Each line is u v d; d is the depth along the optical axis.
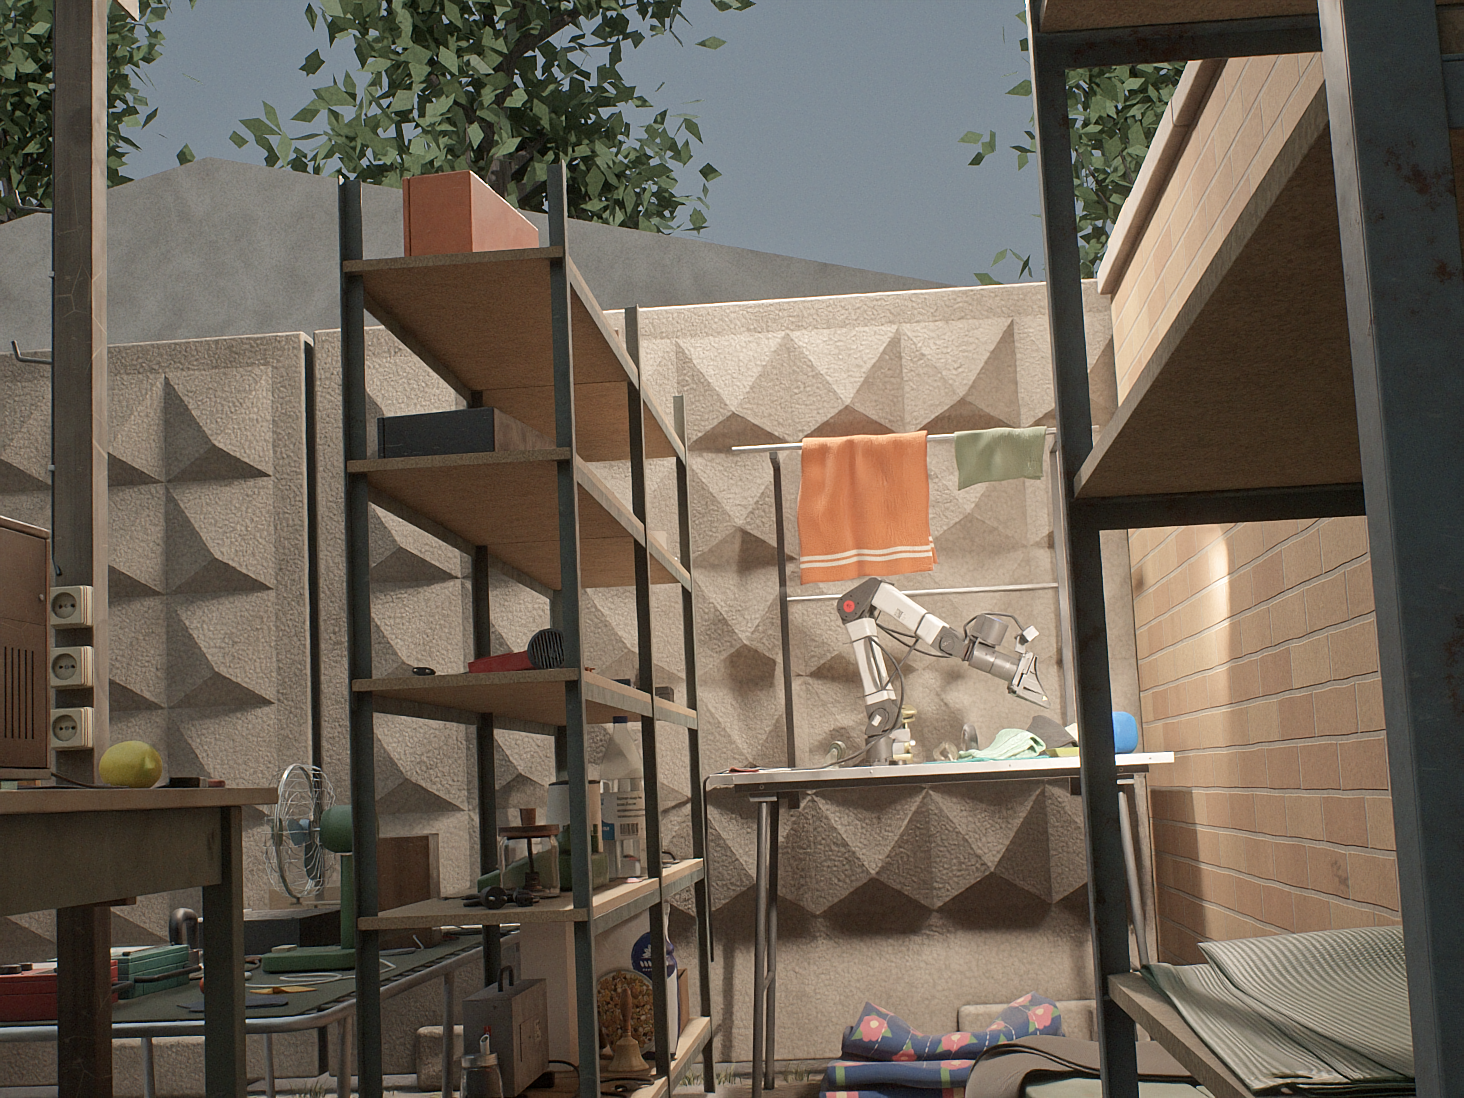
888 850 4.743
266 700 4.932
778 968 4.752
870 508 4.602
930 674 4.811
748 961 4.760
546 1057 3.594
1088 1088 1.714
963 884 4.725
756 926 4.122
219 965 2.592
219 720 4.933
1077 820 4.725
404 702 3.188
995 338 4.898
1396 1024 1.115
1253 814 3.347
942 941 4.729
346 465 2.925
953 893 4.730
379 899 4.006
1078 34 1.619
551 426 4.281
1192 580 3.851
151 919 4.877
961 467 4.607
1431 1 0.607
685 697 4.850
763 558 4.879
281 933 3.840
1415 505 0.588
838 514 4.601
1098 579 1.584
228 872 2.607
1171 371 1.081
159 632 4.976
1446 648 0.582
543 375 3.759
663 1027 3.693
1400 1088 0.927
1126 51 1.635
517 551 3.956
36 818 2.043
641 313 4.987
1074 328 1.611
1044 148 1.633
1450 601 0.584
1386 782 2.445
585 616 4.891
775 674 4.840
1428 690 0.581
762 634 4.834
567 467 2.919
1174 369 1.076
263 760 4.908
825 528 4.599
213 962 2.593
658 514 4.902
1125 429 1.260
